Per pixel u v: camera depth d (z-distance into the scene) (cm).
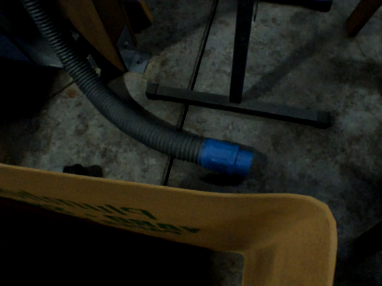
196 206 17.4
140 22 88.8
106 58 77.6
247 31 57.1
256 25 84.8
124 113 69.7
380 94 71.6
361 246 56.6
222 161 62.6
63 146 75.1
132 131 69.0
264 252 33.8
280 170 66.6
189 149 64.5
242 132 71.4
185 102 75.1
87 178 15.1
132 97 78.9
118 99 72.4
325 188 63.8
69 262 62.9
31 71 87.2
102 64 80.8
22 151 75.8
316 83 74.8
